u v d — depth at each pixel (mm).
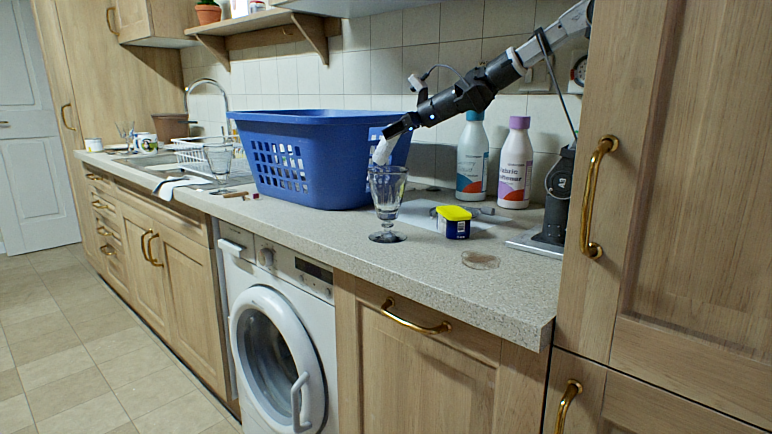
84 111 2269
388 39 1419
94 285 2773
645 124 450
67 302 2548
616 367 522
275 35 1824
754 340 429
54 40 2214
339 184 1058
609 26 455
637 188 468
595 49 469
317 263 988
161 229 1626
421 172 1432
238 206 1134
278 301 1120
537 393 607
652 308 487
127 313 2418
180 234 1493
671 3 417
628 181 472
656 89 439
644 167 460
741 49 388
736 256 420
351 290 865
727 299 432
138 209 1781
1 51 3023
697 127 422
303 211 1086
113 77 2334
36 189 3300
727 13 390
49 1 2107
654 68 435
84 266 3080
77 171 2459
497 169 1232
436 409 761
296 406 1025
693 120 424
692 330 464
